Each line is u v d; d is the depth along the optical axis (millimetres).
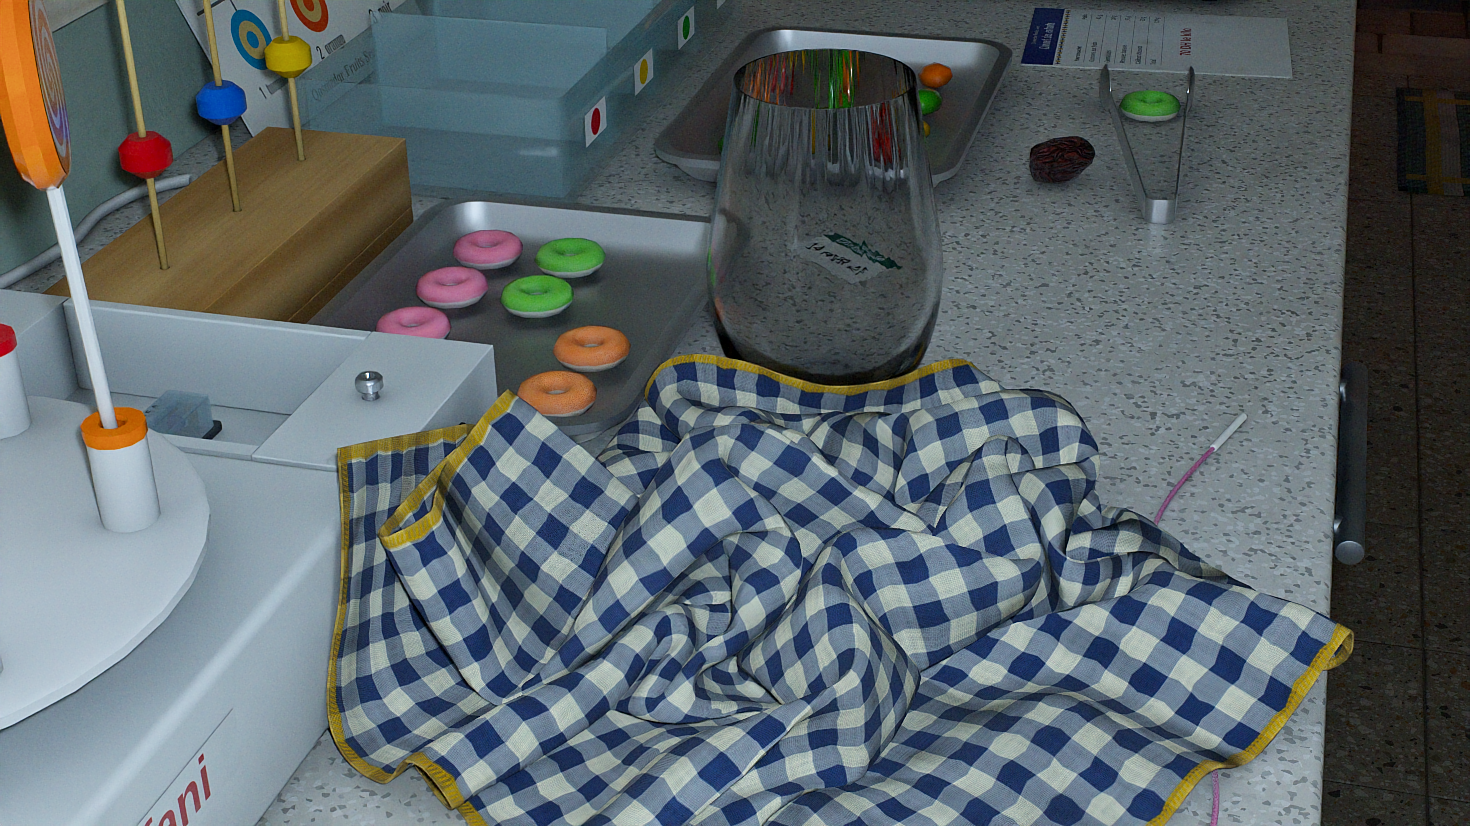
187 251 817
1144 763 574
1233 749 590
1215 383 795
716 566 633
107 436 534
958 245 918
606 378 807
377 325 830
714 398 743
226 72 1025
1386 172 3353
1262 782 580
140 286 788
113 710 514
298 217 846
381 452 612
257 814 561
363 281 853
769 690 589
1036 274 888
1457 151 3417
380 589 621
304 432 640
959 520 621
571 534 661
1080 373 805
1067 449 657
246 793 553
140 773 497
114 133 983
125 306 725
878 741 570
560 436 670
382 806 579
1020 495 617
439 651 639
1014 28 1192
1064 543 625
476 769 570
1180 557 674
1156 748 579
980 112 1018
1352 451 899
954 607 601
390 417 648
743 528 599
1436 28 4013
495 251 890
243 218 846
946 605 600
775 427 695
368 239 900
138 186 984
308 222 843
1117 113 1023
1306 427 763
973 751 582
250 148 918
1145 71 1121
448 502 625
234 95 825
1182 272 887
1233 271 887
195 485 570
